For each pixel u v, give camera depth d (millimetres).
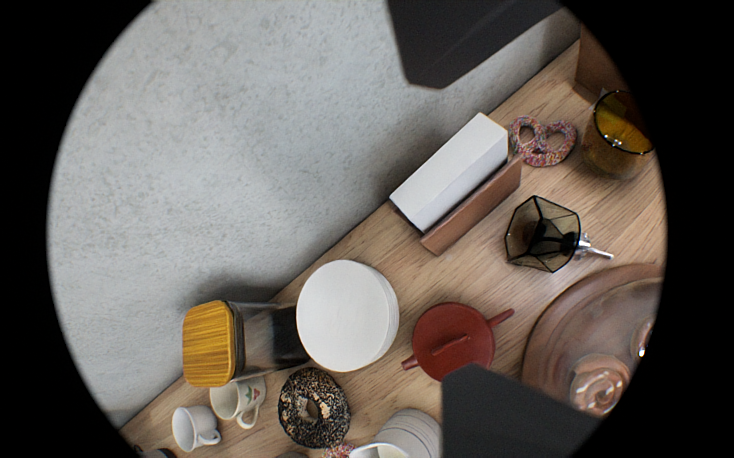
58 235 194
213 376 294
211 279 360
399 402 340
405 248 387
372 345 322
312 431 354
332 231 418
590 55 261
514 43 290
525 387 55
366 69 235
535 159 319
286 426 372
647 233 250
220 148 225
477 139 243
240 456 438
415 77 61
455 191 264
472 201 276
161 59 153
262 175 271
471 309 287
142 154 193
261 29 171
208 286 369
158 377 522
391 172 375
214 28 156
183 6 136
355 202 388
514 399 52
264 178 275
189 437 465
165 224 254
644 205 256
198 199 253
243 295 435
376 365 366
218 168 239
